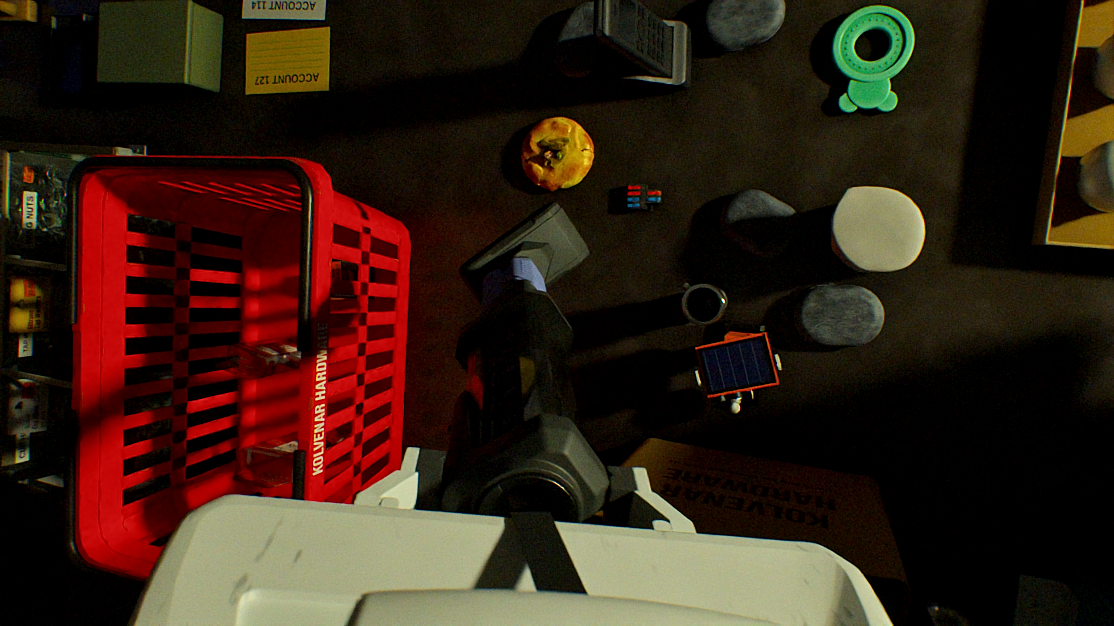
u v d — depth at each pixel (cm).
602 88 77.3
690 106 74.3
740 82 72.5
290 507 21.3
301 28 89.9
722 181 73.5
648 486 26.0
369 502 23.2
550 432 25.0
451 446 28.5
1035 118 64.2
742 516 56.0
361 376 76.2
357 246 88.2
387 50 85.9
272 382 93.6
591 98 77.8
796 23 70.4
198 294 97.6
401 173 86.1
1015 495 66.1
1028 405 65.4
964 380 67.1
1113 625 55.3
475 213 83.1
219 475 90.5
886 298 68.9
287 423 93.1
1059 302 64.2
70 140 104.4
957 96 66.1
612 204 77.5
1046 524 65.4
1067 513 64.8
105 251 75.4
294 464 64.4
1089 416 63.9
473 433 28.6
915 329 68.2
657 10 74.9
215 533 20.0
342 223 70.0
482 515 22.2
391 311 82.5
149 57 90.9
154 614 17.3
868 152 68.8
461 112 83.0
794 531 53.8
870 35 68.3
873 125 68.6
